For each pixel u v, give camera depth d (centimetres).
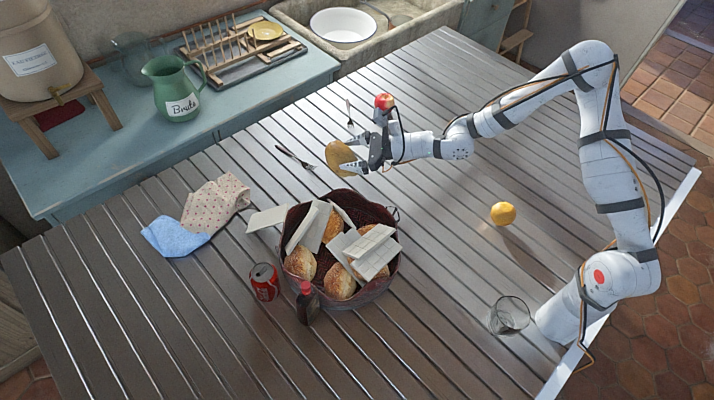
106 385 84.5
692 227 228.3
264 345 91.5
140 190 117.1
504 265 108.1
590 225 118.2
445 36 181.0
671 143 273.1
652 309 195.1
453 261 108.0
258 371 87.9
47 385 159.7
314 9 201.8
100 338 91.5
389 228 102.3
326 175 124.7
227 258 104.8
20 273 99.0
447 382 88.6
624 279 71.2
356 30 202.2
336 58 165.0
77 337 90.2
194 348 90.2
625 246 77.8
